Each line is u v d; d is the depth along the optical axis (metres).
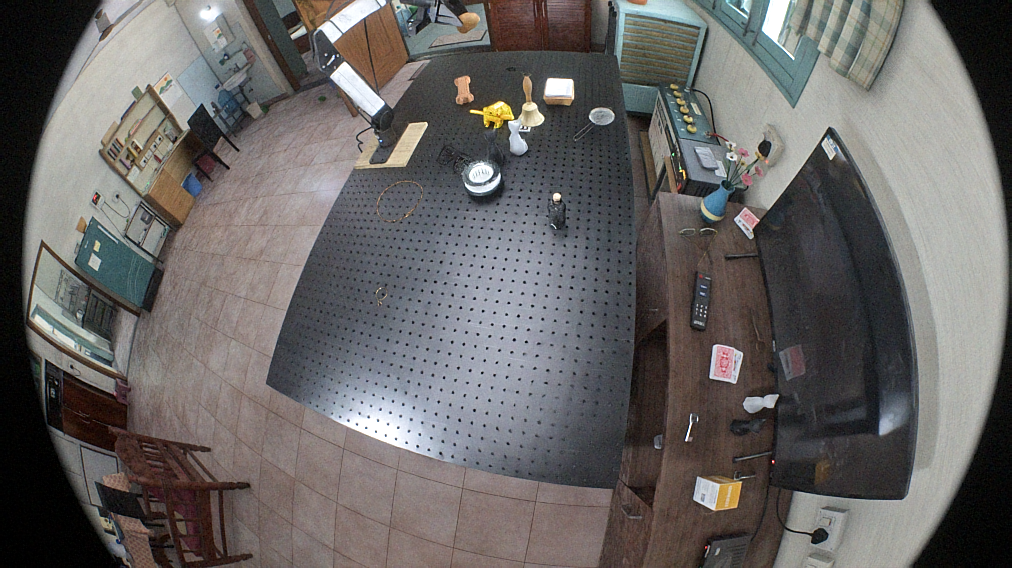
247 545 0.792
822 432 0.328
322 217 1.777
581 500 0.967
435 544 0.914
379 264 0.709
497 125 0.877
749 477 0.494
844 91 0.356
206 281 1.721
